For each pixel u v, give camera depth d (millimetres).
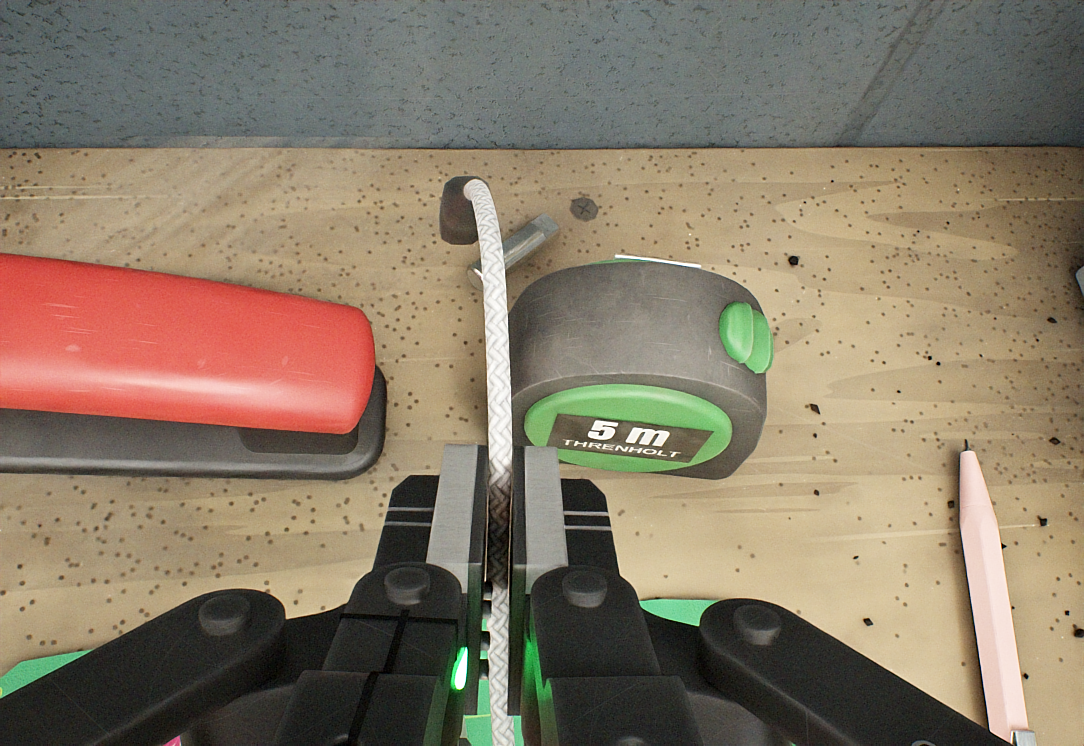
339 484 270
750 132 338
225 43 276
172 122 303
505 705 151
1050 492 300
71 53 273
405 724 82
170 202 299
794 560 280
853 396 304
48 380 216
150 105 295
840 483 292
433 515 135
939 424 304
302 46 280
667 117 326
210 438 263
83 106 292
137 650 97
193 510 262
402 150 319
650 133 332
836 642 104
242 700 99
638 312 229
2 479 259
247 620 102
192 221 298
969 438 304
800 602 275
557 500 132
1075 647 281
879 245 330
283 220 302
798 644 103
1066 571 290
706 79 311
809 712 93
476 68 295
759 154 339
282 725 81
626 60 299
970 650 276
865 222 333
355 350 242
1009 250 336
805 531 284
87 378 218
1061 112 347
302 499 267
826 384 305
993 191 346
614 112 320
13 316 217
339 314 245
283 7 266
